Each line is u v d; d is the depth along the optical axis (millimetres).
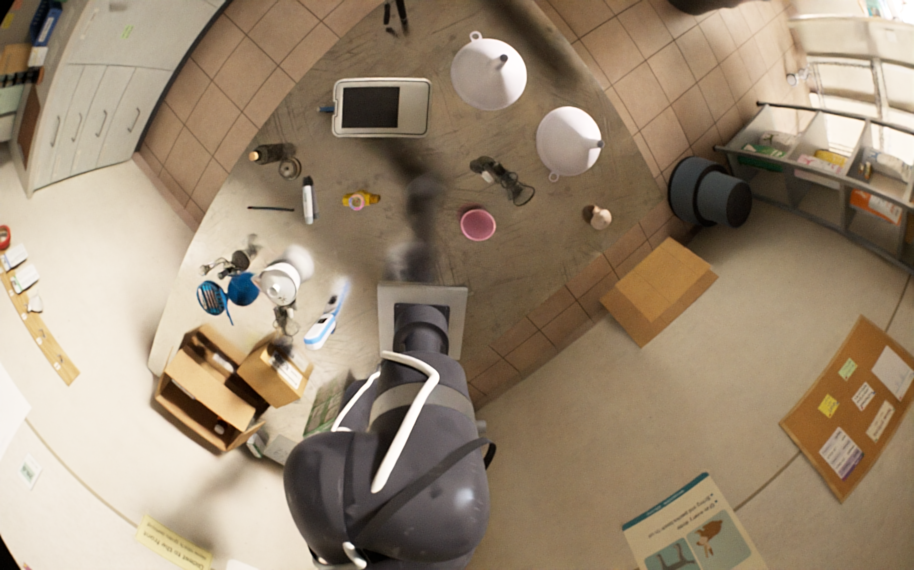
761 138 1371
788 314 942
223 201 553
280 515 809
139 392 637
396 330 651
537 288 743
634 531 880
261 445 883
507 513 1335
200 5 673
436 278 700
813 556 271
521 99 554
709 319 1293
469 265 696
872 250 610
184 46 803
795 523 424
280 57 1082
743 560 483
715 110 1405
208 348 706
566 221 677
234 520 650
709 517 709
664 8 1115
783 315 962
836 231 838
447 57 503
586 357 1752
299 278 658
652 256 1762
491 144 588
